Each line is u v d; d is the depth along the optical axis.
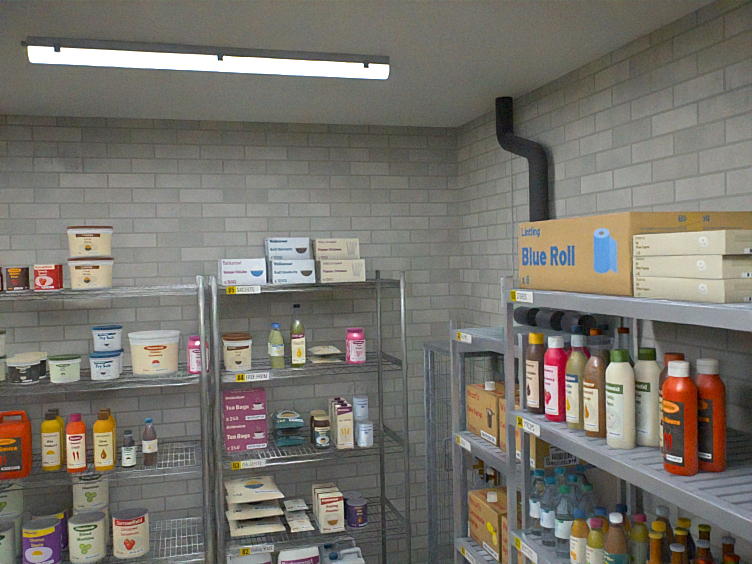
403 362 3.491
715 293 1.490
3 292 3.225
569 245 2.042
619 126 2.581
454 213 4.083
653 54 2.386
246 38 2.362
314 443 3.447
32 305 3.502
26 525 3.152
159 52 2.388
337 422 3.447
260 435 3.480
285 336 3.837
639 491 2.528
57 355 3.206
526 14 2.189
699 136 2.187
